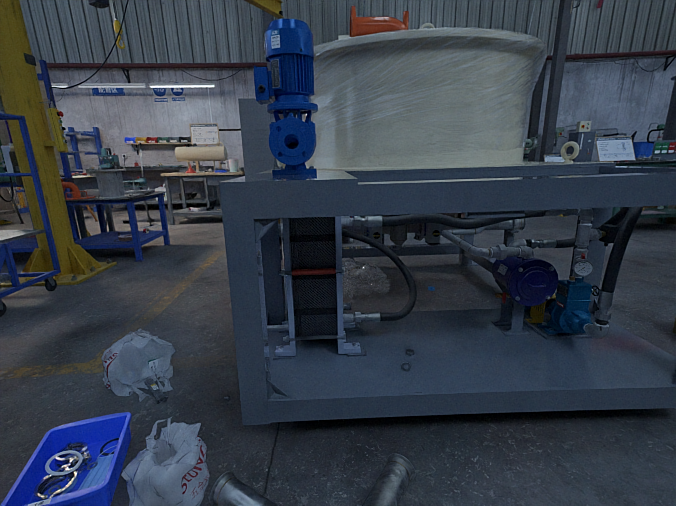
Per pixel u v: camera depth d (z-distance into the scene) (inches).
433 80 63.48
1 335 86.02
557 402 49.41
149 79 295.13
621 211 57.60
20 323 92.08
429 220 55.77
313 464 47.31
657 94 312.48
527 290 58.07
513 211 43.14
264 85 54.18
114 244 144.50
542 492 43.03
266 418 48.45
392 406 48.70
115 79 294.36
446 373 52.95
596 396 49.37
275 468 46.89
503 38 62.48
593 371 52.92
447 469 46.16
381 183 41.78
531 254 58.58
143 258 150.10
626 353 57.45
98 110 299.50
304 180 40.98
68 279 122.25
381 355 58.06
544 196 42.44
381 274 121.99
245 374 46.73
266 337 48.25
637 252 140.60
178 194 318.03
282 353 57.77
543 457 47.81
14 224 242.07
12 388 65.70
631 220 51.05
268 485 44.54
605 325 54.32
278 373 53.93
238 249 42.67
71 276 125.38
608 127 317.51
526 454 48.28
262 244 66.07
